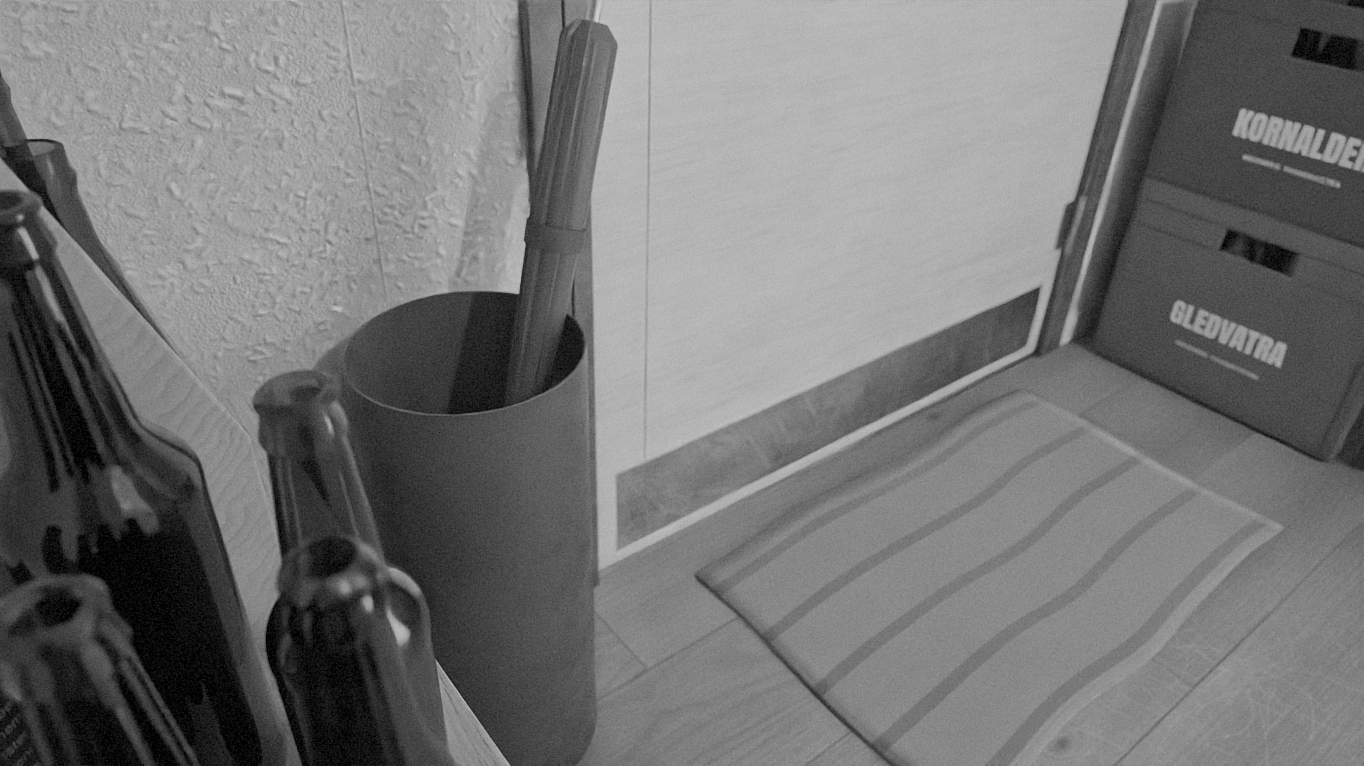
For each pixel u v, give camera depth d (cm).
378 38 71.7
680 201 98.3
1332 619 115.6
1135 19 135.5
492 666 81.4
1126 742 100.0
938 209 128.1
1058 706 102.7
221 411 43.0
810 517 127.3
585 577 85.0
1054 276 158.2
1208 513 130.7
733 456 124.0
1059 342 167.8
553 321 77.2
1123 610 114.9
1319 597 118.7
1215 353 149.6
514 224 86.9
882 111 111.8
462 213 83.0
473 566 75.0
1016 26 120.7
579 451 76.8
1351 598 118.7
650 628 111.3
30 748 37.6
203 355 74.3
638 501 116.0
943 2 109.9
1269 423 146.2
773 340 118.5
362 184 76.1
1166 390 158.2
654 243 98.7
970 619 113.2
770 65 97.6
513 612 78.7
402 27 72.5
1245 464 141.7
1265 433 148.1
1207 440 146.5
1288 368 141.4
